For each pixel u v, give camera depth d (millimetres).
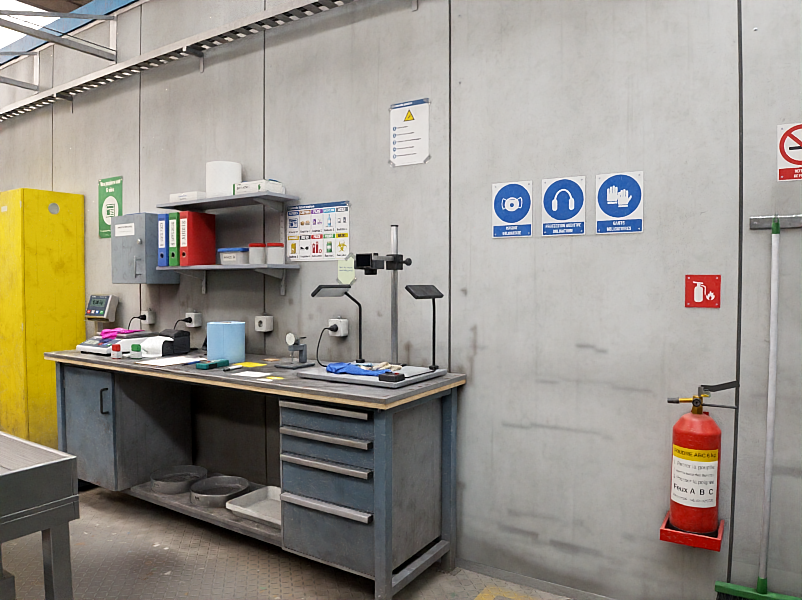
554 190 2398
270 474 3308
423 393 2318
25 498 1082
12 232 3955
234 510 2812
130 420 3221
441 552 2557
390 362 2756
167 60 3636
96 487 3688
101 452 3202
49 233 4049
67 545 1162
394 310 2684
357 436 2257
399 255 2670
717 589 2039
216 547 2875
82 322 4267
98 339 3394
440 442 2627
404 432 2366
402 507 2364
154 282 3527
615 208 2271
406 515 2391
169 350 3254
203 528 3098
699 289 2119
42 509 1109
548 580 2455
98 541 2909
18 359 3956
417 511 2466
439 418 2614
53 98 4342
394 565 2321
